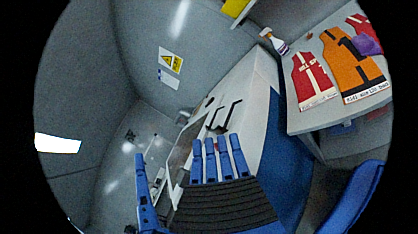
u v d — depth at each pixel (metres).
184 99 1.858
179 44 0.903
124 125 2.615
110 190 1.657
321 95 0.234
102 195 1.399
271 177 0.309
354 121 0.288
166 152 3.003
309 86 0.295
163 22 0.705
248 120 0.333
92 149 1.350
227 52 0.829
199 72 1.164
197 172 0.120
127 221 1.422
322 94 0.231
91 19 0.333
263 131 0.352
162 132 3.144
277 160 0.347
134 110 2.904
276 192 0.300
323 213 0.235
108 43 0.874
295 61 0.424
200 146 0.158
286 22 0.422
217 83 1.215
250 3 0.257
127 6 0.517
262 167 0.303
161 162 2.828
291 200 0.329
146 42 0.968
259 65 0.495
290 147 0.416
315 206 0.344
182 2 0.515
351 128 0.301
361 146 0.188
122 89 1.972
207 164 0.130
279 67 0.651
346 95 0.140
